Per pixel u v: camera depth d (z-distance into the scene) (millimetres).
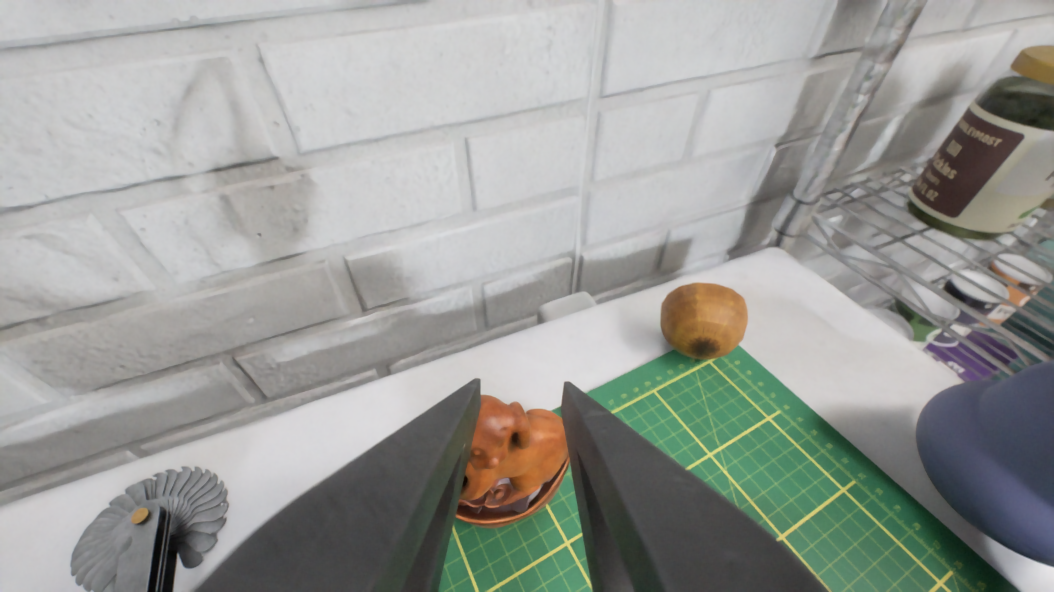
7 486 364
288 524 57
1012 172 355
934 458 210
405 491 65
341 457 258
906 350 305
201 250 294
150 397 356
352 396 288
